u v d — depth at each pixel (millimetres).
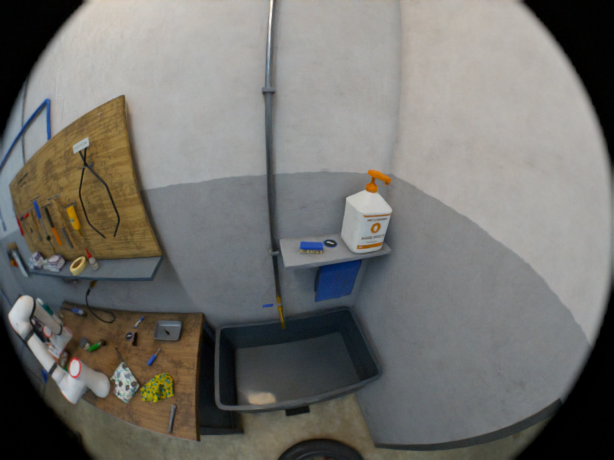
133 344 591
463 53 235
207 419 542
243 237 718
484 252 339
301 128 559
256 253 772
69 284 554
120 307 752
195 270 744
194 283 781
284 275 875
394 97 551
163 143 465
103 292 667
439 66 337
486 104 250
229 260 759
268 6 304
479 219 352
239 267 790
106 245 513
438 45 296
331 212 753
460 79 291
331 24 374
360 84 510
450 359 400
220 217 652
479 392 238
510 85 157
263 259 797
